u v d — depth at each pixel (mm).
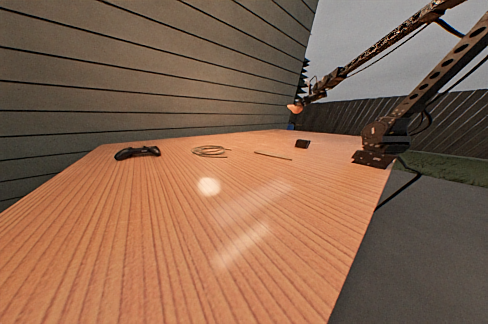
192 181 313
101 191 272
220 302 109
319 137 986
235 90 1259
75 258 143
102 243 160
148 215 205
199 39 897
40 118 682
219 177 334
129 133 941
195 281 123
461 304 587
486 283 661
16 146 683
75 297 112
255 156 512
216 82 1114
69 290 116
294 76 1639
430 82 287
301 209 218
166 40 805
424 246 850
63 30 594
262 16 1056
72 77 674
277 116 1862
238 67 1159
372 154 386
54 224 188
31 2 524
